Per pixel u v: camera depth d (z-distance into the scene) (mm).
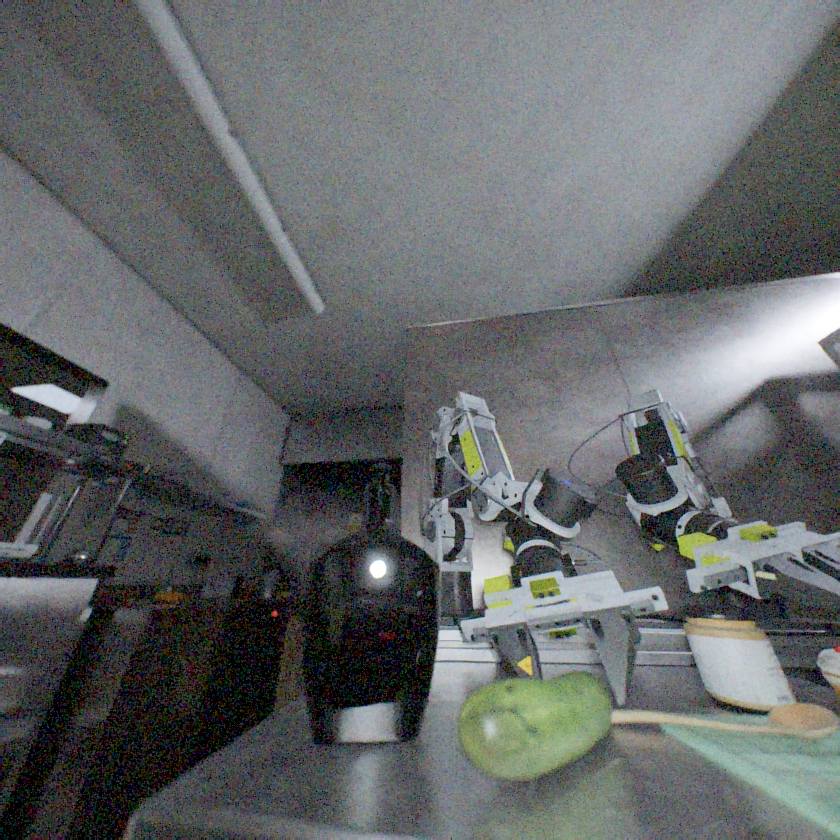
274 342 2416
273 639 1914
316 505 3942
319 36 1052
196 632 1356
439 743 227
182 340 2154
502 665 438
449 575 554
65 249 1527
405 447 1026
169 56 1037
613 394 997
